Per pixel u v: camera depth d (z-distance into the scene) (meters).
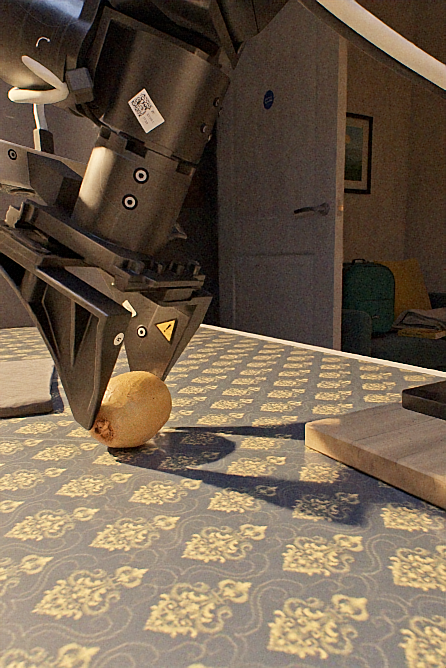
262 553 0.197
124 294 0.348
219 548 0.201
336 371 0.508
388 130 3.273
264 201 2.351
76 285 0.268
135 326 0.345
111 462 0.288
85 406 0.289
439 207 3.238
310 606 0.168
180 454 0.298
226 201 2.620
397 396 0.414
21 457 0.299
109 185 0.271
